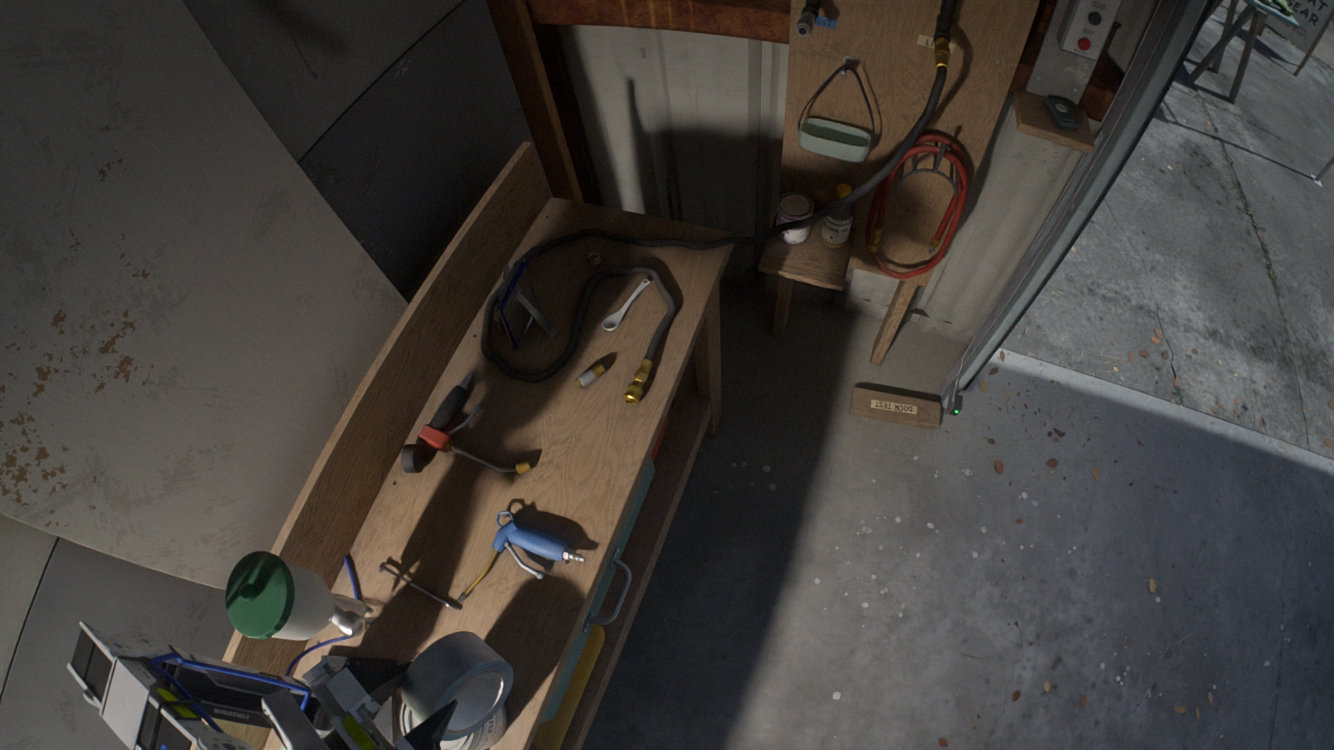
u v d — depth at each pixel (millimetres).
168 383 557
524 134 1261
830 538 1616
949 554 1537
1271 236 1946
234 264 618
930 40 859
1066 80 803
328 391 834
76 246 408
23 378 371
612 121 1614
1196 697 1136
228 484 671
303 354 769
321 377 814
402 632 780
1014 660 1345
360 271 842
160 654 434
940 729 1288
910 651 1416
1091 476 1574
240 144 576
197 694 458
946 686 1347
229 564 684
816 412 1822
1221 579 1298
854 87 1016
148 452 540
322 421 833
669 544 1666
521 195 1094
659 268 1071
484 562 828
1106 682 1246
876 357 1840
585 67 1462
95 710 482
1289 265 1846
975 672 1351
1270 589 1223
